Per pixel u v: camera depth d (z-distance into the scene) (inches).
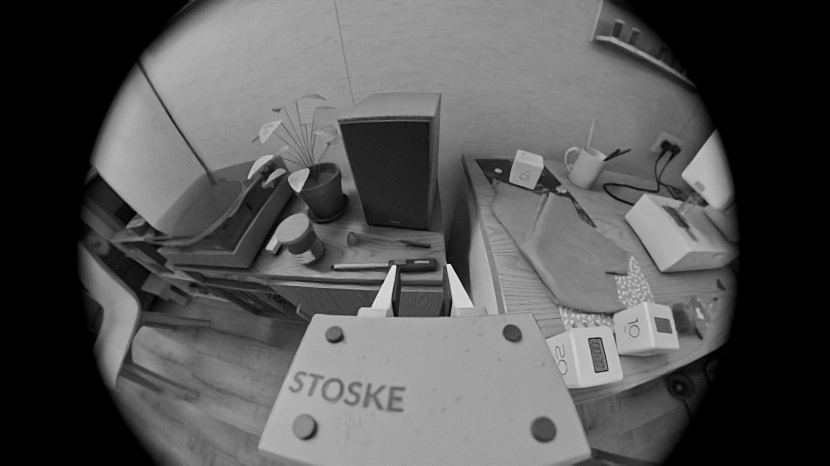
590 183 16.30
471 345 2.13
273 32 11.50
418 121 10.67
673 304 8.10
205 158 21.96
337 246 18.34
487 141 21.22
